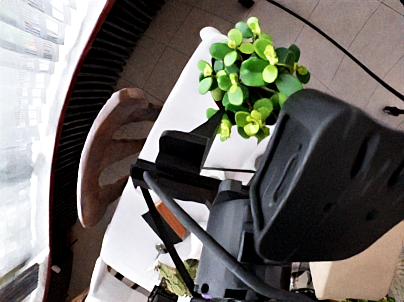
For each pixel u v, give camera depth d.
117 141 0.525
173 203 0.093
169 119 0.417
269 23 0.923
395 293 0.409
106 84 0.947
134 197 0.491
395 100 0.864
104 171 1.403
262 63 0.132
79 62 0.579
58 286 1.682
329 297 0.299
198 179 0.127
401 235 0.224
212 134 0.140
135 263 0.578
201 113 0.402
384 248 0.237
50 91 0.635
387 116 0.900
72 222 1.384
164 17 1.016
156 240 0.521
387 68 0.828
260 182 0.063
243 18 0.944
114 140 0.516
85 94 0.877
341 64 0.893
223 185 0.101
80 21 0.528
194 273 0.293
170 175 0.125
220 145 0.413
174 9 0.990
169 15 1.008
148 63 1.121
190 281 0.105
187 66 0.383
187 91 0.394
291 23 0.892
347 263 0.259
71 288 2.362
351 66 0.878
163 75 1.128
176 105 0.406
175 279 0.286
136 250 0.553
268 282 0.071
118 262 0.599
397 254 0.236
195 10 0.975
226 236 0.092
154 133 0.433
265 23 0.929
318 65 0.937
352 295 0.284
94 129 0.400
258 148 0.401
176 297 0.433
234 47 0.132
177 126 0.419
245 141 0.401
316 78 0.964
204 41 0.362
